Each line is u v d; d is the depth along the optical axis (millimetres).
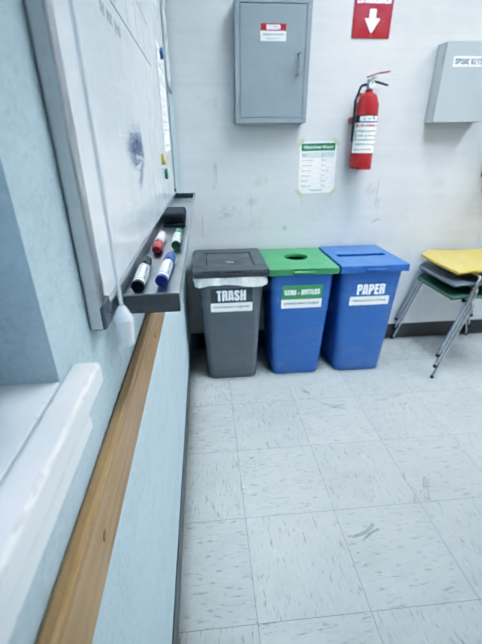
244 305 1779
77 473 324
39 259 270
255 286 1715
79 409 269
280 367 1983
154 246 640
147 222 712
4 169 229
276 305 1806
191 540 1160
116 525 381
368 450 1496
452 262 1878
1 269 254
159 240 672
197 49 1633
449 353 2186
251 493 1316
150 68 868
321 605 992
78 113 339
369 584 1039
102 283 373
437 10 1650
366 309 1860
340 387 1889
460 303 2315
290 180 1906
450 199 2025
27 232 254
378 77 1742
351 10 1622
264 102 1671
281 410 1729
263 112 1688
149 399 703
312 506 1266
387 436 1567
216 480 1369
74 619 263
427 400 1785
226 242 2016
